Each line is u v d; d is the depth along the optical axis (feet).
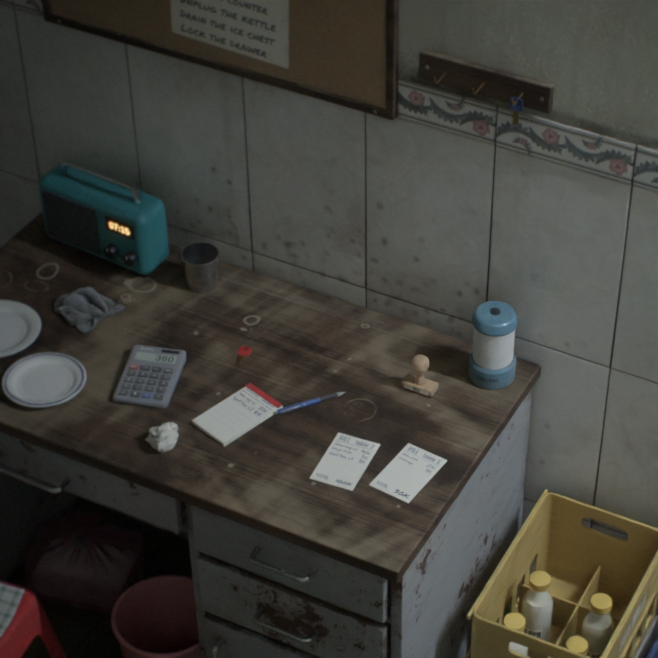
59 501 12.835
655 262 9.737
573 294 10.143
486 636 10.351
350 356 10.581
